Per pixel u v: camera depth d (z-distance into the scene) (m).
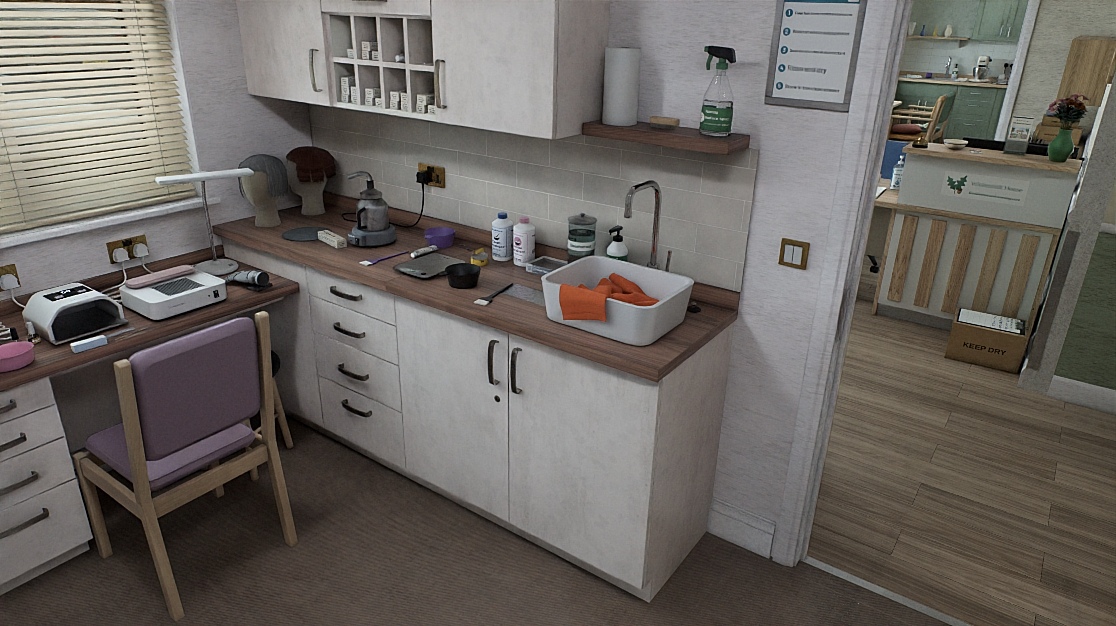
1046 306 3.643
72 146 2.642
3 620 2.269
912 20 10.917
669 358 2.046
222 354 2.187
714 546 2.655
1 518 2.249
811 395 2.318
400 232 3.084
